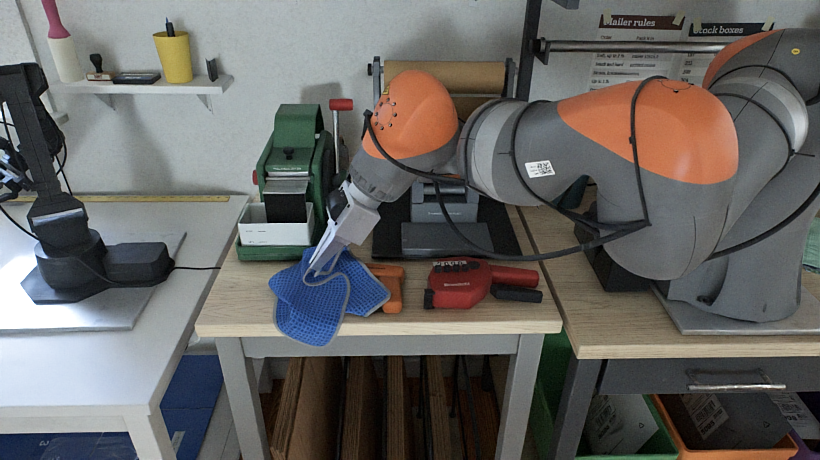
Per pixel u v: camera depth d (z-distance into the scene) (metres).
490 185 0.687
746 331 0.879
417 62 1.127
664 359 0.924
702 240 0.550
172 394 1.648
